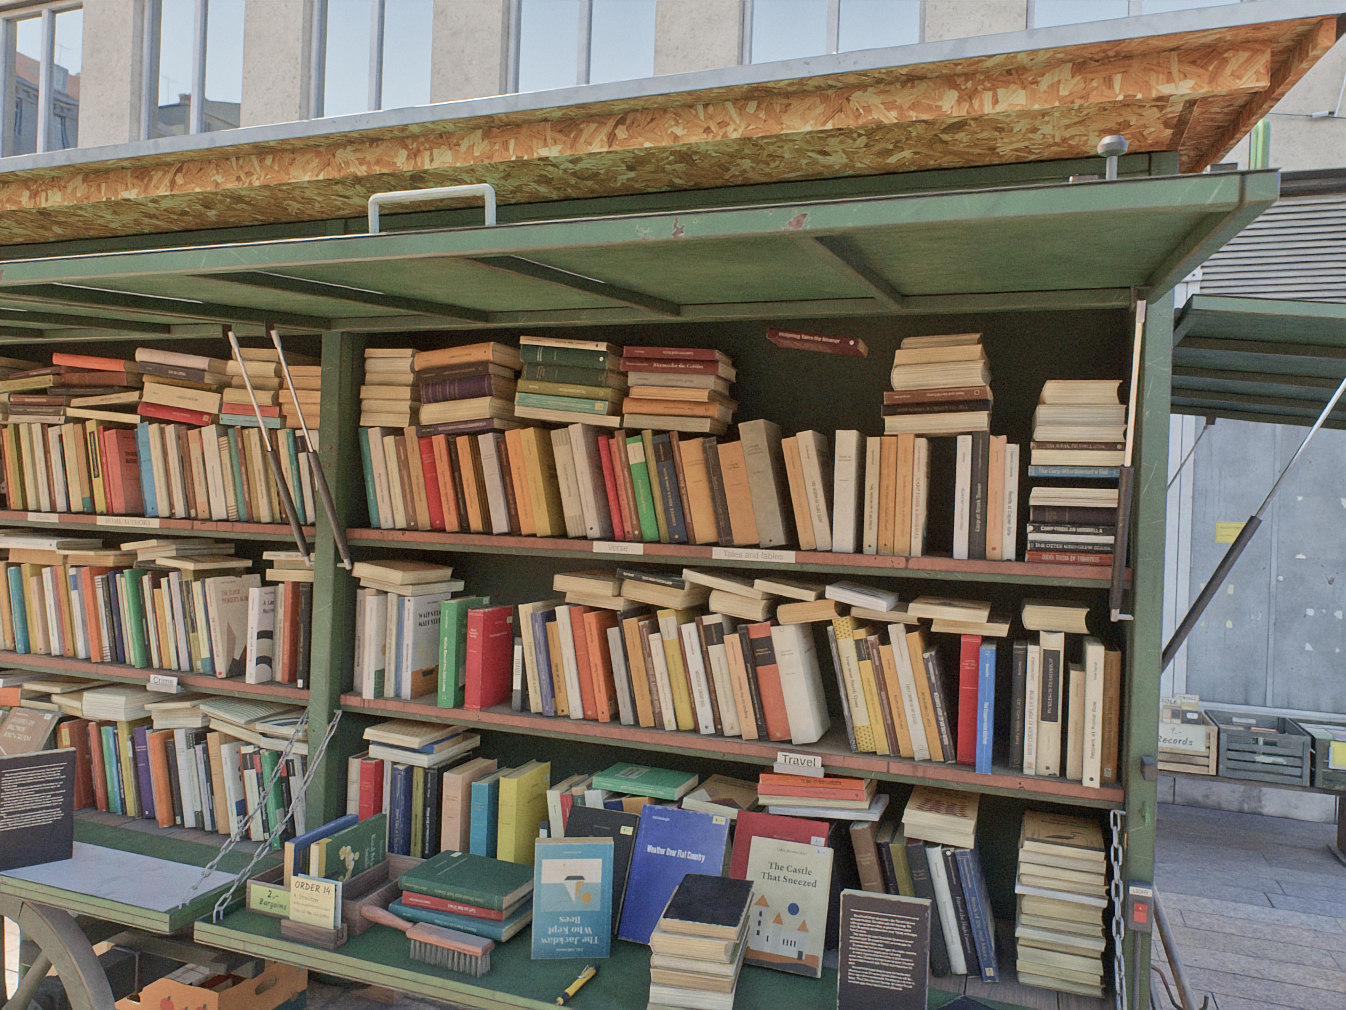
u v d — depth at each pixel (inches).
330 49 353.34
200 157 71.59
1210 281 258.13
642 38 311.39
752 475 68.54
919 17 279.88
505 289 57.86
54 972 140.07
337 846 69.76
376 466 79.35
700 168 64.00
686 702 70.55
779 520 68.15
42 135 400.19
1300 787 209.44
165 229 83.95
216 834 85.10
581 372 74.04
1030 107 52.81
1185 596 257.40
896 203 32.52
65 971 91.93
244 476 84.30
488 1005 58.17
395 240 39.34
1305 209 250.23
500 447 75.82
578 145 62.08
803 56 293.33
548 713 73.49
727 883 62.55
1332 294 247.96
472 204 73.65
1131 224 37.42
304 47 351.07
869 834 65.25
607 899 63.96
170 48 379.60
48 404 92.71
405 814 77.44
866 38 286.91
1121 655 63.08
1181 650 257.57
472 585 88.98
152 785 88.04
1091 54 50.79
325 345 78.79
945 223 32.13
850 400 77.38
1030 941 62.92
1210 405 105.34
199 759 85.96
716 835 67.16
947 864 64.18
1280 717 227.92
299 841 69.33
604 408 72.83
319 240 40.71
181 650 86.60
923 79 54.77
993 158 60.35
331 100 352.90
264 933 65.71
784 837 66.55
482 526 76.41
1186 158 78.41
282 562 83.94
